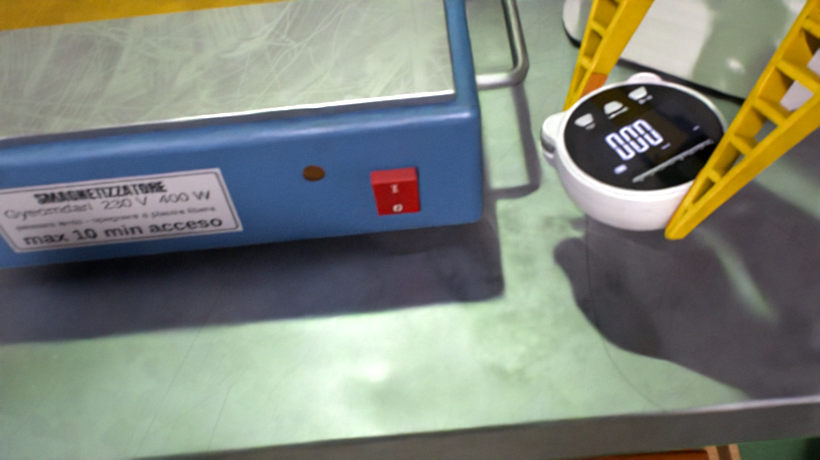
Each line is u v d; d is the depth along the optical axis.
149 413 0.378
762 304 0.386
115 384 0.387
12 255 0.408
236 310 0.406
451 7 0.392
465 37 0.381
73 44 0.388
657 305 0.390
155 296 0.414
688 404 0.360
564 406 0.364
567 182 0.359
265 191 0.382
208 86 0.365
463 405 0.368
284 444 0.364
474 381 0.374
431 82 0.356
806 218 0.411
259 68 0.369
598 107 0.373
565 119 0.371
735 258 0.401
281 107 0.354
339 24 0.382
